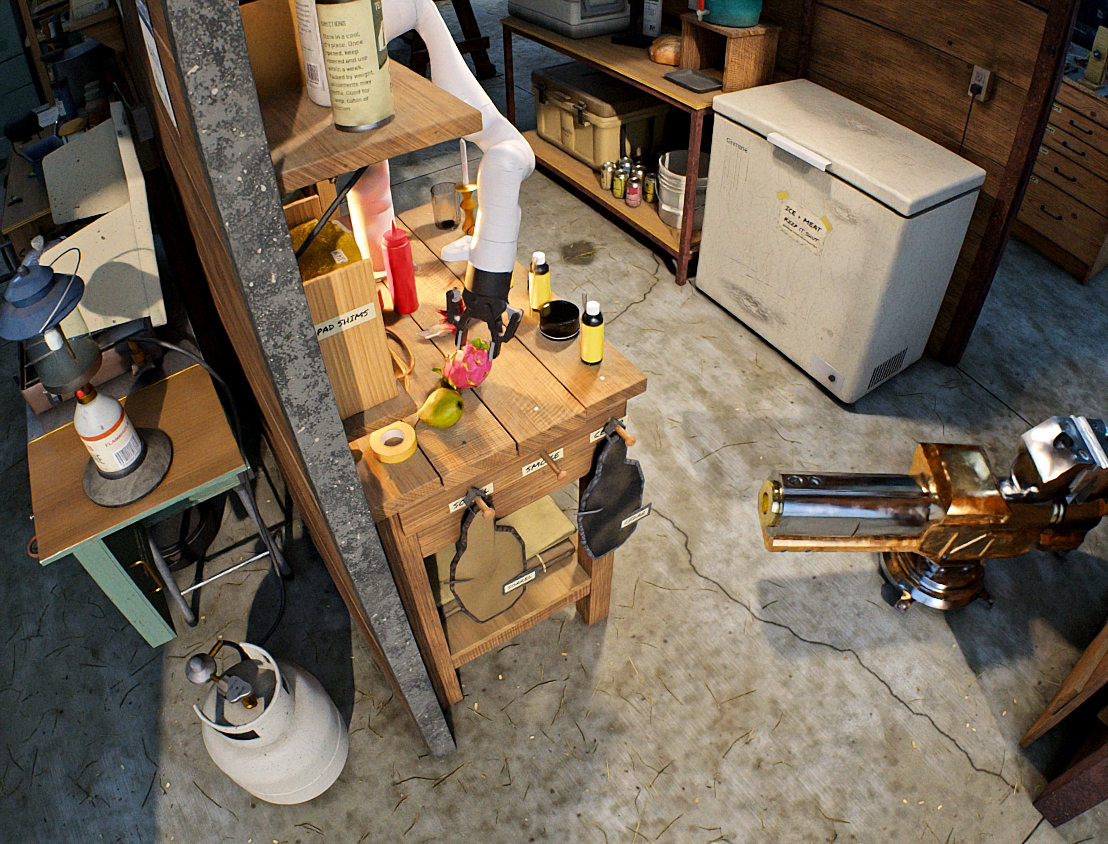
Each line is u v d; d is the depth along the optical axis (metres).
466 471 1.216
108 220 1.219
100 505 1.196
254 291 0.695
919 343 2.513
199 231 1.152
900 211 1.913
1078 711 1.631
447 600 1.662
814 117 2.253
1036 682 1.715
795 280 2.420
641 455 2.360
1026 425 2.414
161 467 1.247
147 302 1.371
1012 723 1.640
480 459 1.219
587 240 3.243
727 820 1.547
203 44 0.519
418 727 1.551
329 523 0.961
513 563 1.431
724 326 2.810
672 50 2.664
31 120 2.151
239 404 2.554
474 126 0.756
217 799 1.569
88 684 1.763
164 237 2.269
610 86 3.207
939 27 2.029
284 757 1.361
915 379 2.593
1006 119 1.980
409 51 5.286
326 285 0.930
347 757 1.672
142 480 1.217
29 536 2.120
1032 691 1.698
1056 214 3.046
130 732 1.675
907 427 2.421
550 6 2.951
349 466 0.918
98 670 1.797
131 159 1.276
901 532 1.753
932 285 2.279
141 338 1.366
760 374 2.618
